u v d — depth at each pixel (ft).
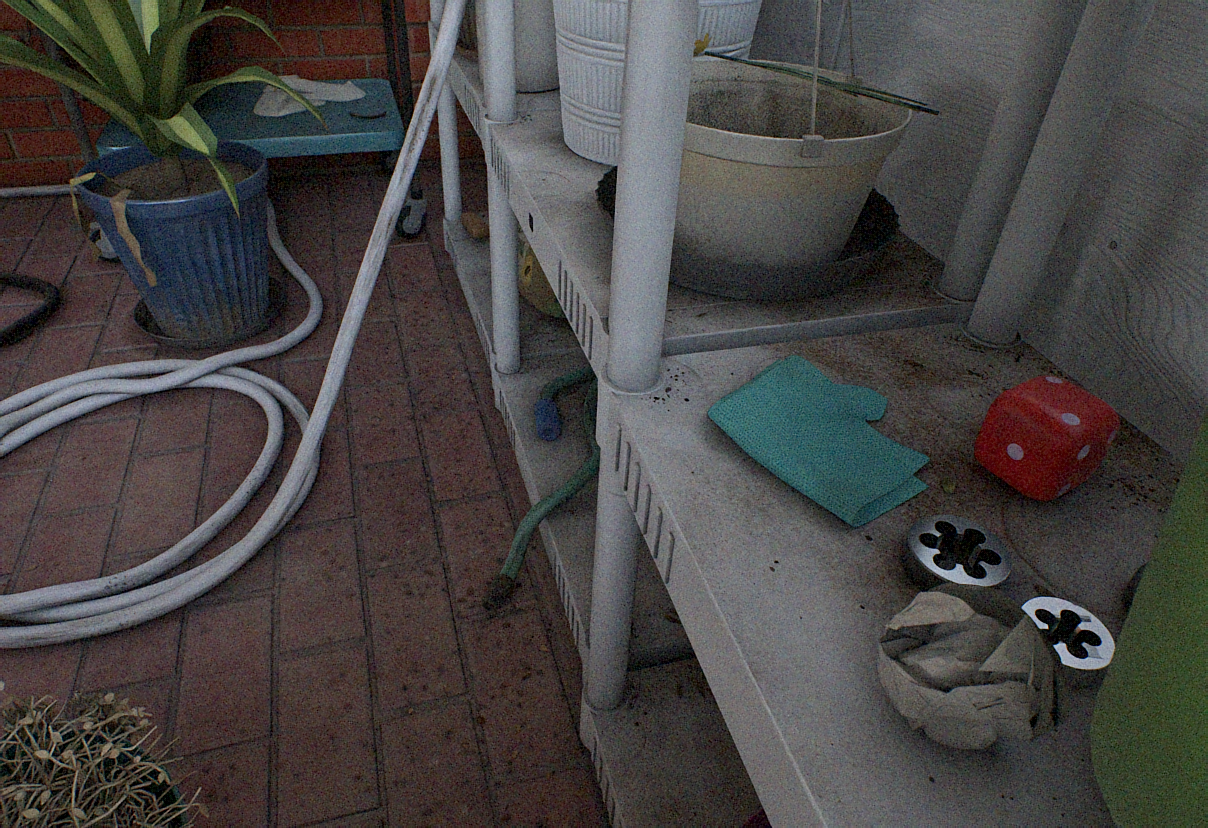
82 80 3.401
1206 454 0.507
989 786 1.123
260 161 4.605
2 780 1.961
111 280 5.320
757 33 3.888
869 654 1.295
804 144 1.957
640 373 1.831
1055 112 1.781
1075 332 2.366
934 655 1.096
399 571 3.410
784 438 1.669
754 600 1.376
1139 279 2.145
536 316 4.675
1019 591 1.416
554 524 3.329
